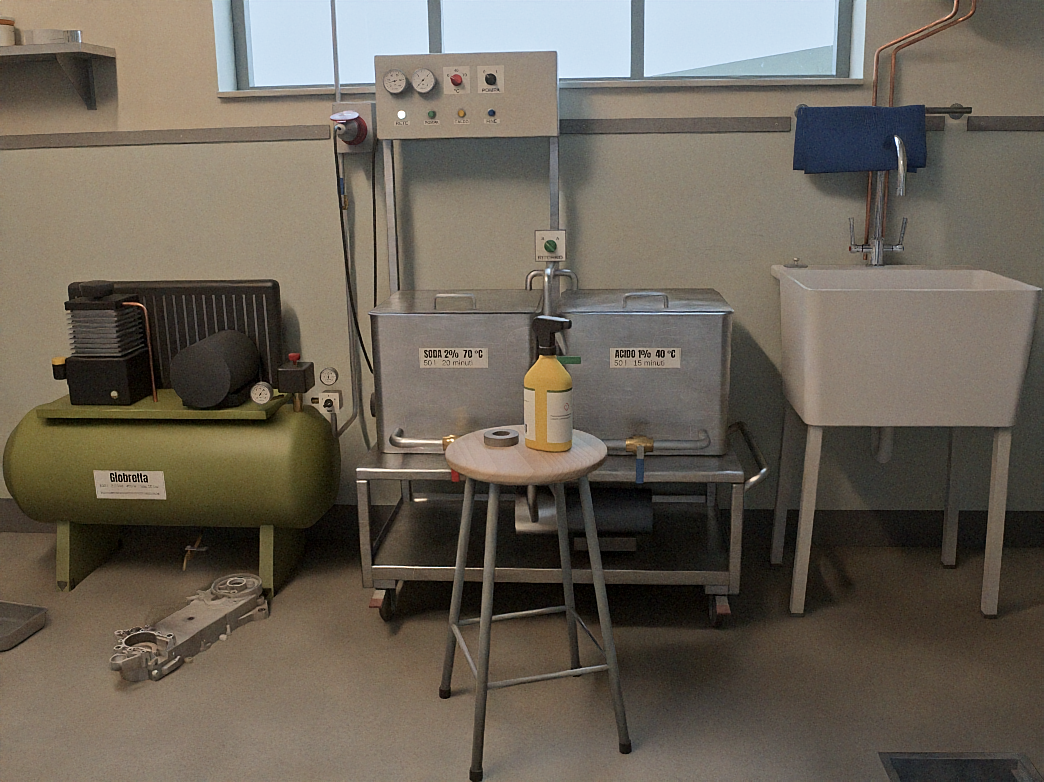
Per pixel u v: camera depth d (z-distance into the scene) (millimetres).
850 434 2840
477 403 2413
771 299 2761
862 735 1983
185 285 2754
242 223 2822
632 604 2587
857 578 2710
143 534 3096
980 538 2889
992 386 2289
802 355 2354
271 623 2510
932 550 2883
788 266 2657
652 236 2743
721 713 2077
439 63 2516
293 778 1879
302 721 2072
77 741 1998
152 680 2235
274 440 2574
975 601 2553
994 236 2670
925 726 2006
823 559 2840
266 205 2803
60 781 1866
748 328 2786
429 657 2332
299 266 2841
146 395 2733
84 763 1924
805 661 2279
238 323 2768
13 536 3099
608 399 2386
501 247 2783
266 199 2799
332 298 2857
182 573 2815
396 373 2410
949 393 2303
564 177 2721
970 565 2773
